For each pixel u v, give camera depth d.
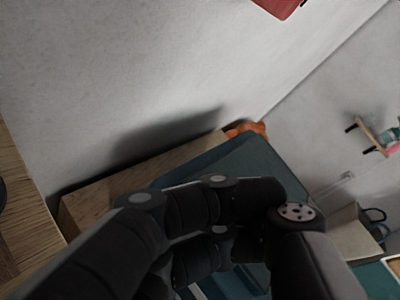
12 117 0.259
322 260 0.064
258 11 0.433
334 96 1.648
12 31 0.182
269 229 0.092
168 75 0.430
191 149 0.896
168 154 0.808
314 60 1.351
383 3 1.247
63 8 0.196
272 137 2.078
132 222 0.072
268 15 0.474
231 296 0.390
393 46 1.330
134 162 0.742
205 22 0.359
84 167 0.519
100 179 0.660
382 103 1.463
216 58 0.497
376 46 1.387
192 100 0.621
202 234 0.112
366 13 1.165
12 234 0.159
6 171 0.181
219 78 0.611
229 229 0.117
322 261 0.064
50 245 0.170
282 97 1.843
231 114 1.102
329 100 1.679
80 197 0.540
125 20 0.256
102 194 0.579
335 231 1.621
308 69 1.498
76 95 0.307
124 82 0.358
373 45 1.396
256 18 0.453
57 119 0.320
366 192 1.692
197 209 0.093
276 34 0.597
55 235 0.177
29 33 0.193
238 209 0.103
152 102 0.480
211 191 0.100
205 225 0.098
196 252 0.102
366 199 1.706
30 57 0.214
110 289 0.051
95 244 0.058
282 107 1.934
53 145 0.365
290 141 1.980
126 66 0.328
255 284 0.400
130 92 0.394
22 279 0.147
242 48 0.538
